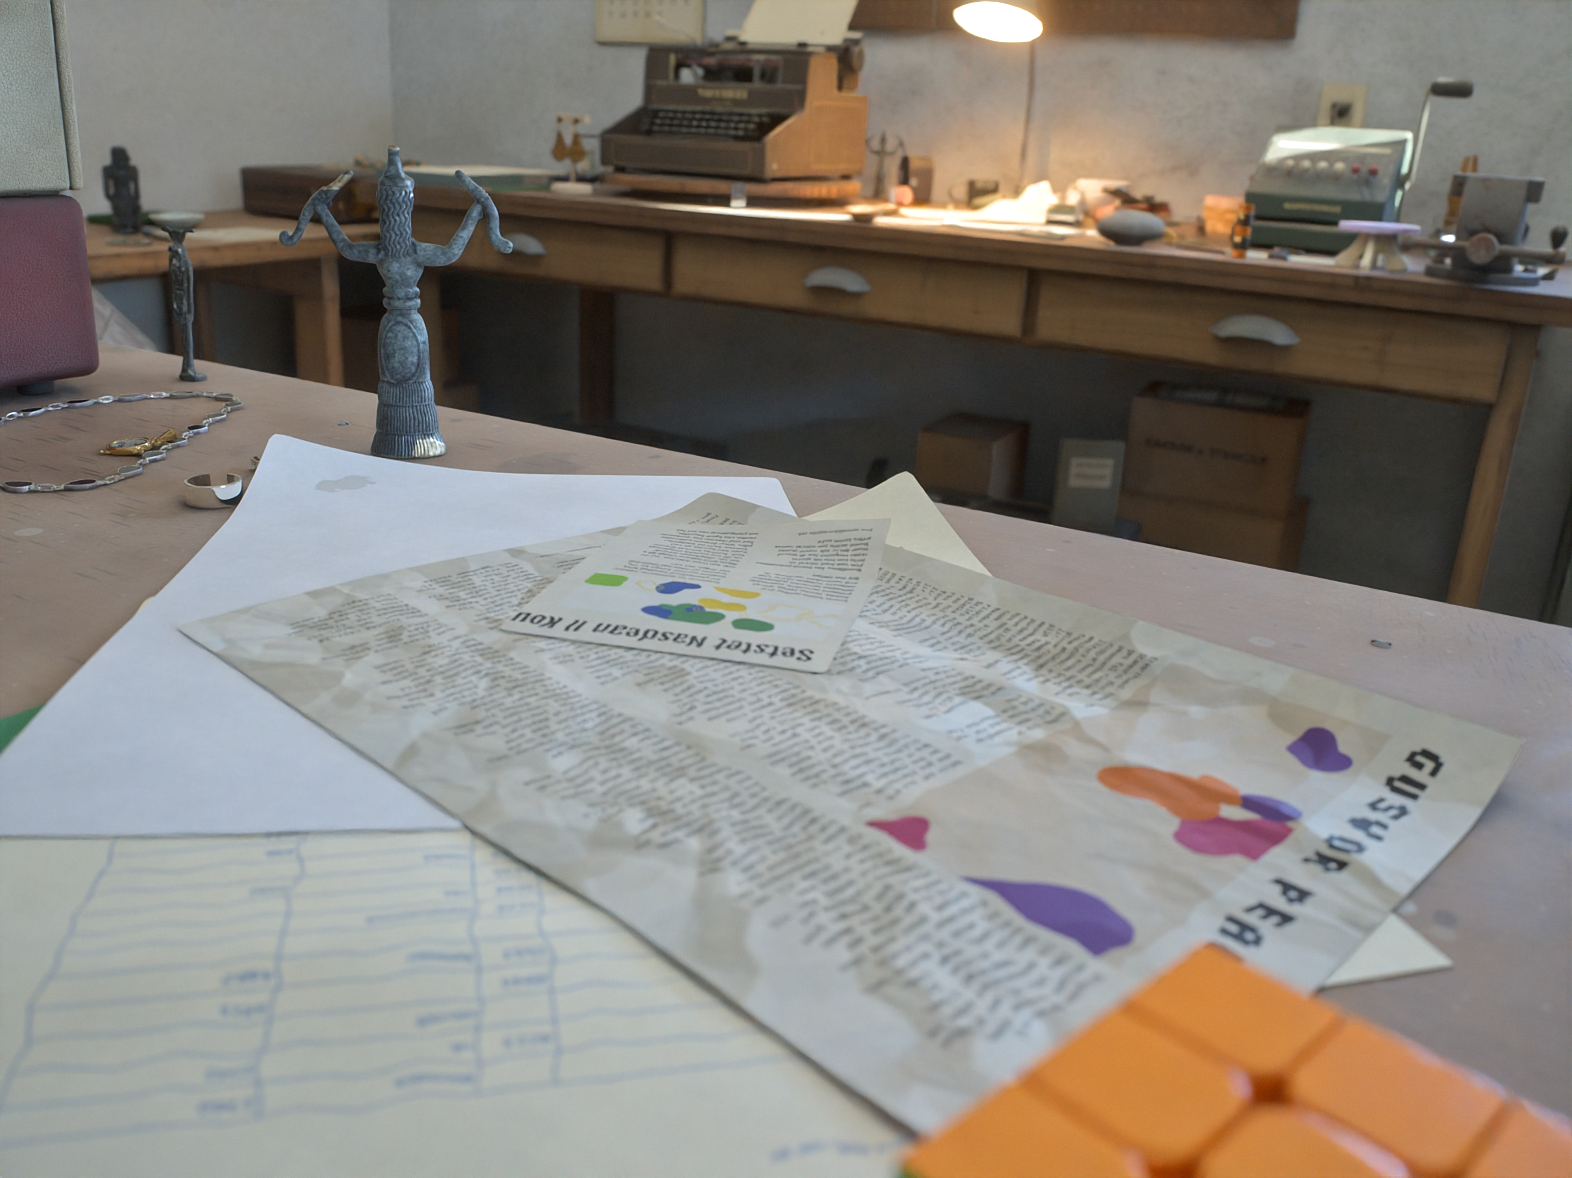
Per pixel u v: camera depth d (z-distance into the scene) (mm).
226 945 230
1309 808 309
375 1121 196
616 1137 196
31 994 216
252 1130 193
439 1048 211
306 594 398
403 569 423
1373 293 1617
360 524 478
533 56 2976
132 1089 199
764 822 281
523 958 233
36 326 630
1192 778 318
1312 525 2401
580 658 361
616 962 234
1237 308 1724
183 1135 191
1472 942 260
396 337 554
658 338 3014
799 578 438
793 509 525
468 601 398
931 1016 226
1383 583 2366
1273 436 2176
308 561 435
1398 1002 241
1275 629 423
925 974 236
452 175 2315
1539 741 351
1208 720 349
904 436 2770
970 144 2528
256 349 3030
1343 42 2161
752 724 327
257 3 2834
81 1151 187
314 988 222
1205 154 2320
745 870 262
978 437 2439
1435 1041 230
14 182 606
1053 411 2591
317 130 3046
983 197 2485
